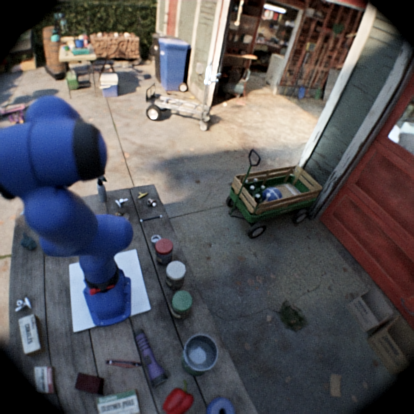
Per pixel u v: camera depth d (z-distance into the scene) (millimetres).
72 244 435
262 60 7235
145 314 819
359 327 1721
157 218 1153
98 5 4936
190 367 620
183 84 4566
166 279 868
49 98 373
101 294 734
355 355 1552
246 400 673
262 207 1924
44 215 340
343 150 2013
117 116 3489
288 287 1896
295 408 1263
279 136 3975
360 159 1973
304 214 2375
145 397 634
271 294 1825
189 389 673
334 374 1425
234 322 1617
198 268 1879
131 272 914
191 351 706
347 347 1592
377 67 1559
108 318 758
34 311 736
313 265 2105
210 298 1716
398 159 1684
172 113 3879
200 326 824
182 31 4467
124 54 5648
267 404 1268
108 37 5165
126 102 3913
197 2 3642
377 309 1776
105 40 5176
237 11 3769
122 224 615
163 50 4065
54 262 885
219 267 1920
